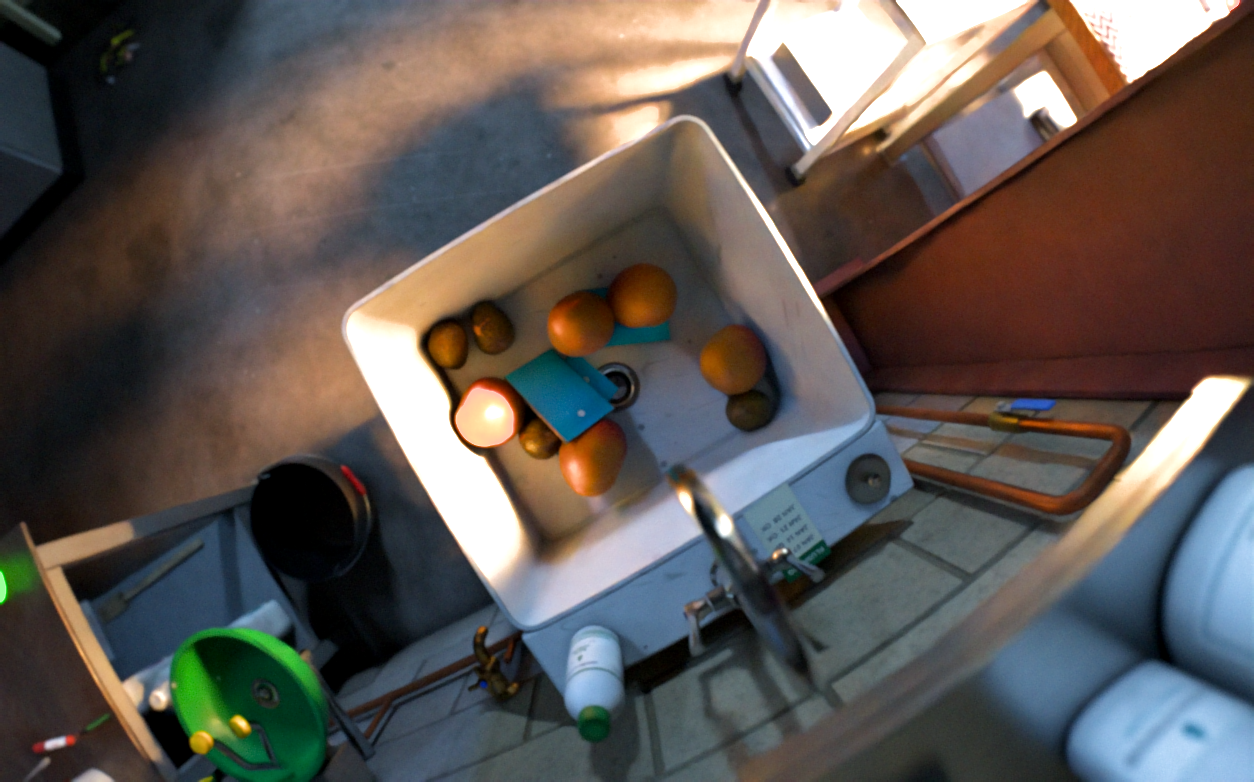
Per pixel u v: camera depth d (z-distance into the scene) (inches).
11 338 60.39
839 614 23.89
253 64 62.32
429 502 59.61
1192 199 17.05
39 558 26.17
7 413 59.80
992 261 33.03
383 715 38.03
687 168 31.94
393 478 59.73
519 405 35.42
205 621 51.35
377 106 61.92
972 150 54.25
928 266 40.50
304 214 61.23
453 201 61.30
